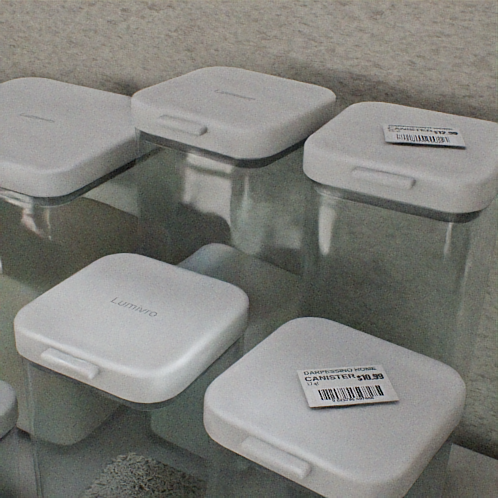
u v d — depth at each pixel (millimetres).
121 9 709
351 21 610
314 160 479
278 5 635
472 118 535
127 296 504
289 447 392
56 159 557
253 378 438
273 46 650
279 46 647
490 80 576
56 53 763
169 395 446
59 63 766
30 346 467
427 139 494
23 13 765
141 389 440
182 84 578
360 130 510
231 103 546
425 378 444
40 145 577
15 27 776
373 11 599
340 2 609
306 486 393
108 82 745
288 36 640
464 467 653
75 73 760
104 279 521
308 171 486
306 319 488
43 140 586
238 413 411
